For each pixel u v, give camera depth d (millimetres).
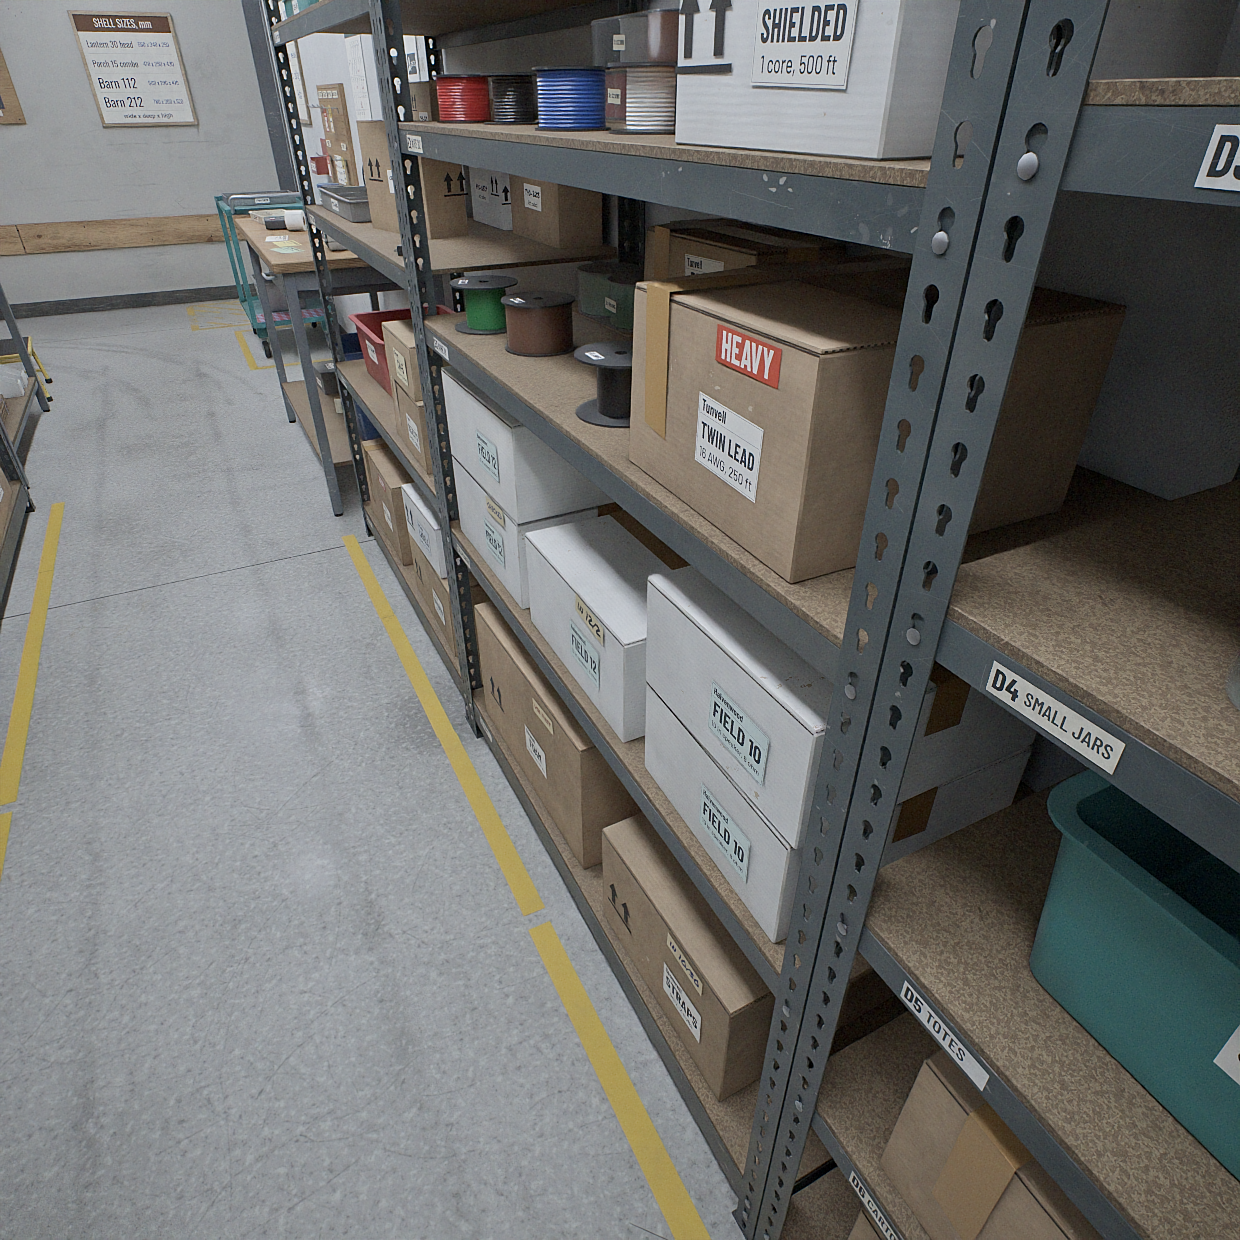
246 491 3227
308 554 2779
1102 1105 532
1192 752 377
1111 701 409
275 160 5923
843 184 478
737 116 574
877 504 517
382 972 1449
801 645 637
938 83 465
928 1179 703
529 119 1139
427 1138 1218
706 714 861
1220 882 677
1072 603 488
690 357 713
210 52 5560
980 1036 571
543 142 826
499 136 924
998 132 382
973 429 436
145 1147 1208
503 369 1179
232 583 2614
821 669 621
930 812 852
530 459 1259
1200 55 546
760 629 815
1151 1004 510
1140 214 765
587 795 1393
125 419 3958
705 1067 1157
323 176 4422
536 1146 1208
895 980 637
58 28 5164
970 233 408
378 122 1732
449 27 1996
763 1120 949
